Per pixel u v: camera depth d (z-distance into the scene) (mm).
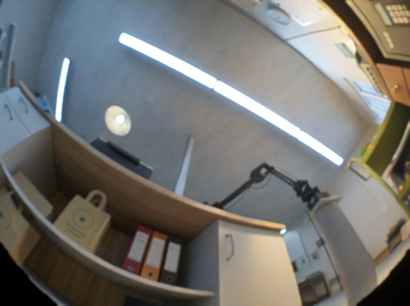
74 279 245
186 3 1963
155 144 2611
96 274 388
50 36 2030
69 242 242
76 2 1865
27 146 392
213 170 2728
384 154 548
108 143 692
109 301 247
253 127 2473
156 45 2151
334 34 1041
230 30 2069
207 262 493
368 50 409
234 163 2675
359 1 252
